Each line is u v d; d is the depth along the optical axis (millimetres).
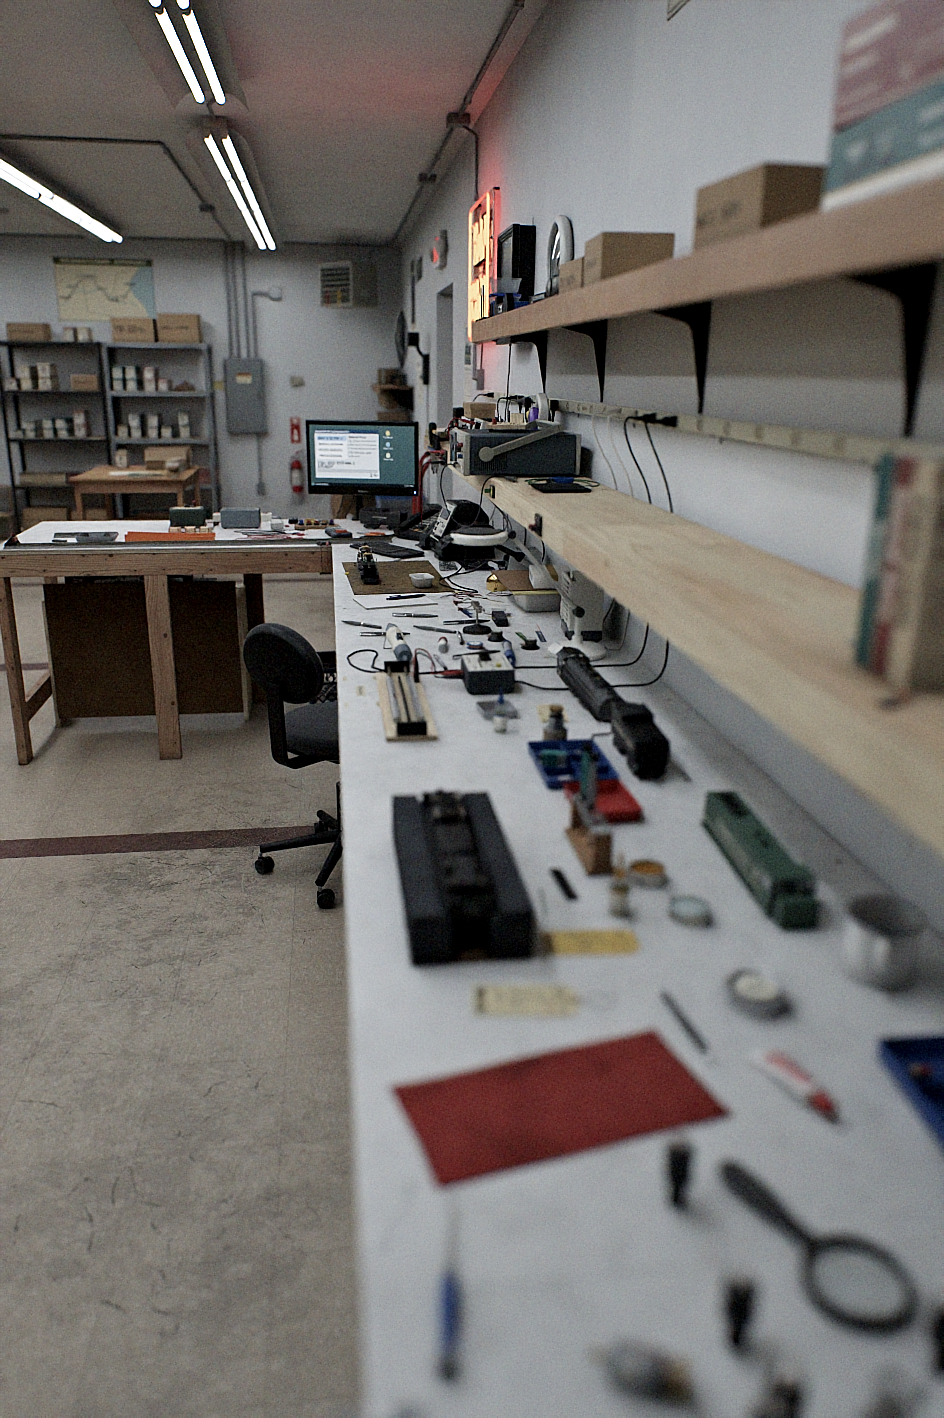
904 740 872
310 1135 2293
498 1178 935
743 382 1929
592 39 2896
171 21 3505
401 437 4653
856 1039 1136
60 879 3430
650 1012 1180
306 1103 2393
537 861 1542
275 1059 2545
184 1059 2542
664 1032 1145
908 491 982
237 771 4367
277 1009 2744
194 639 4820
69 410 10196
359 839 1609
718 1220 891
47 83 4466
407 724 2022
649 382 2489
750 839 1492
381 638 2820
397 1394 737
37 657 6054
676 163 2251
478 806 1558
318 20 3628
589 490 2651
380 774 1869
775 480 1805
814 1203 911
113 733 4806
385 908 1403
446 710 2226
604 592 2965
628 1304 810
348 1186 2151
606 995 1210
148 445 10394
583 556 1921
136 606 4738
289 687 3106
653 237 2106
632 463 2650
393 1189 921
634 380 2609
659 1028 1152
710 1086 1059
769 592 1461
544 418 3296
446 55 4014
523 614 3116
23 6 3517
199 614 4788
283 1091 2432
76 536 4343
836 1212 901
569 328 2843
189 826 3837
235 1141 2273
